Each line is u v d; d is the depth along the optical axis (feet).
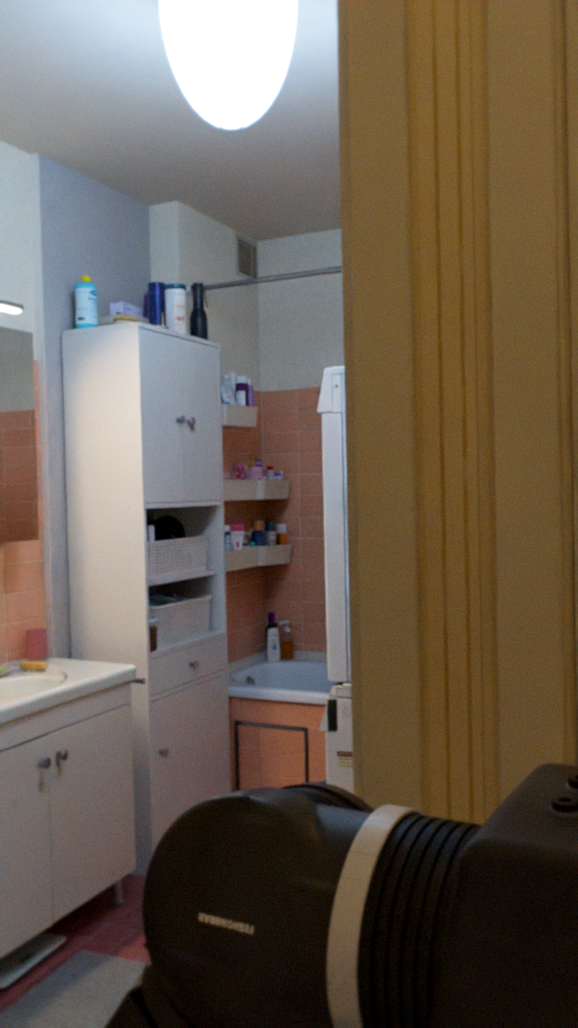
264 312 14.619
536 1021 1.049
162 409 10.926
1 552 10.169
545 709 2.621
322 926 1.227
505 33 2.608
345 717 7.912
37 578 10.695
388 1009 1.172
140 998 1.484
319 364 14.233
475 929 1.081
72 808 9.090
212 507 12.239
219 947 1.293
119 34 7.961
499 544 2.663
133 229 12.369
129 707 9.973
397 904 1.187
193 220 12.887
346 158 3.275
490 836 1.089
